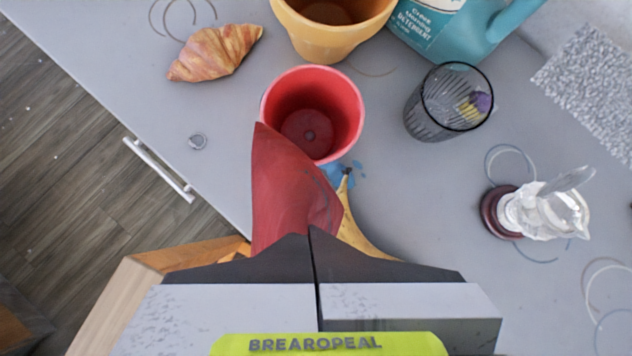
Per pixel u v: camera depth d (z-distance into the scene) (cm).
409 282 8.3
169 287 7.6
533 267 42.9
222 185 42.3
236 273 8.5
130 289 38.9
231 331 6.4
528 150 45.2
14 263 123.7
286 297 7.4
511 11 35.9
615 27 40.3
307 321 6.7
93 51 44.0
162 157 42.5
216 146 43.0
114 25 44.6
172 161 42.4
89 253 125.6
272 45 45.4
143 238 127.4
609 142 36.2
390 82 45.6
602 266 43.4
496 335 7.1
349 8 44.5
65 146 130.8
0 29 136.2
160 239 127.6
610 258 43.6
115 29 44.6
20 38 136.1
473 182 44.1
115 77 43.6
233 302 7.2
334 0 44.8
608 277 43.3
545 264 43.1
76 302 122.9
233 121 43.6
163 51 44.5
